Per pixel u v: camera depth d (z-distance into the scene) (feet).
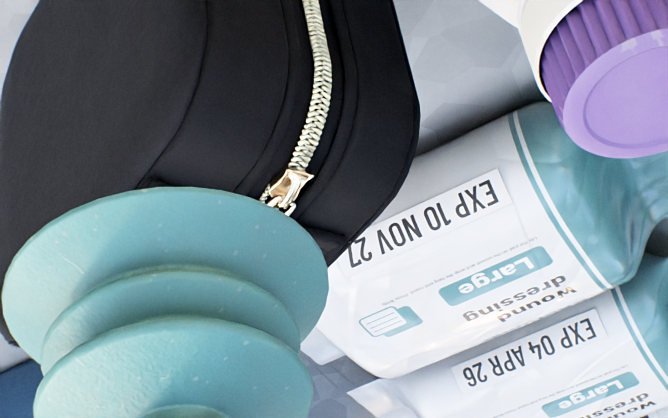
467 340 1.280
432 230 1.160
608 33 0.589
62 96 0.876
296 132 0.749
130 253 0.374
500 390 1.397
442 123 1.224
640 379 1.393
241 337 0.357
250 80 0.723
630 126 0.629
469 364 1.402
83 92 0.840
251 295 0.374
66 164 0.831
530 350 1.377
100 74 0.819
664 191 1.256
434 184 1.168
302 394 0.382
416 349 1.273
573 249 1.173
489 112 1.222
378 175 0.777
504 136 1.155
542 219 1.142
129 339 0.350
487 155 1.154
